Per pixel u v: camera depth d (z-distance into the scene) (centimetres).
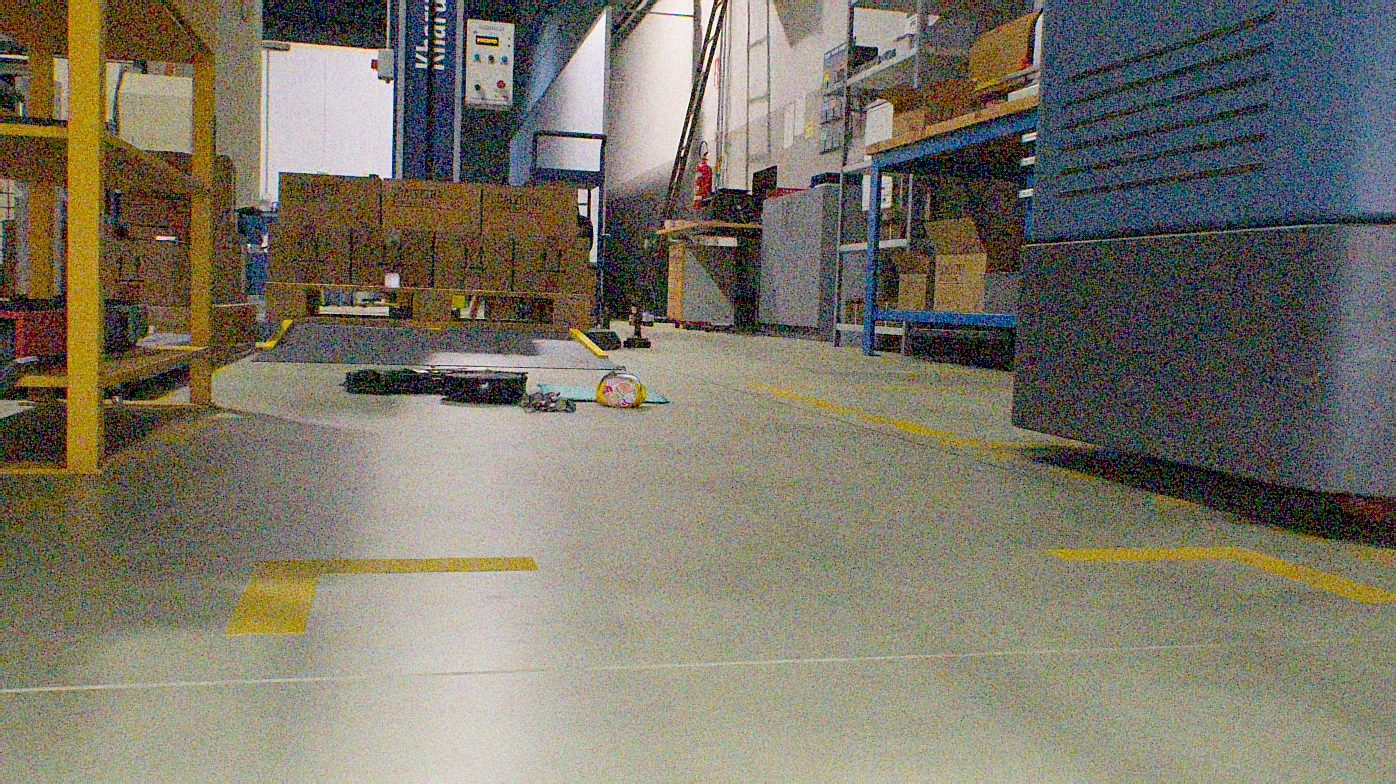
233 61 1068.4
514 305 662.6
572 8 2056.0
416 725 57.6
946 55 540.1
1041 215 167.7
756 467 153.1
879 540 108.0
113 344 179.3
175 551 92.8
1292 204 120.5
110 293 289.4
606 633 74.6
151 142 756.2
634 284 520.1
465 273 465.7
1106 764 55.9
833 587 89.2
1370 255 113.6
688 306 893.6
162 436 161.5
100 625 72.2
